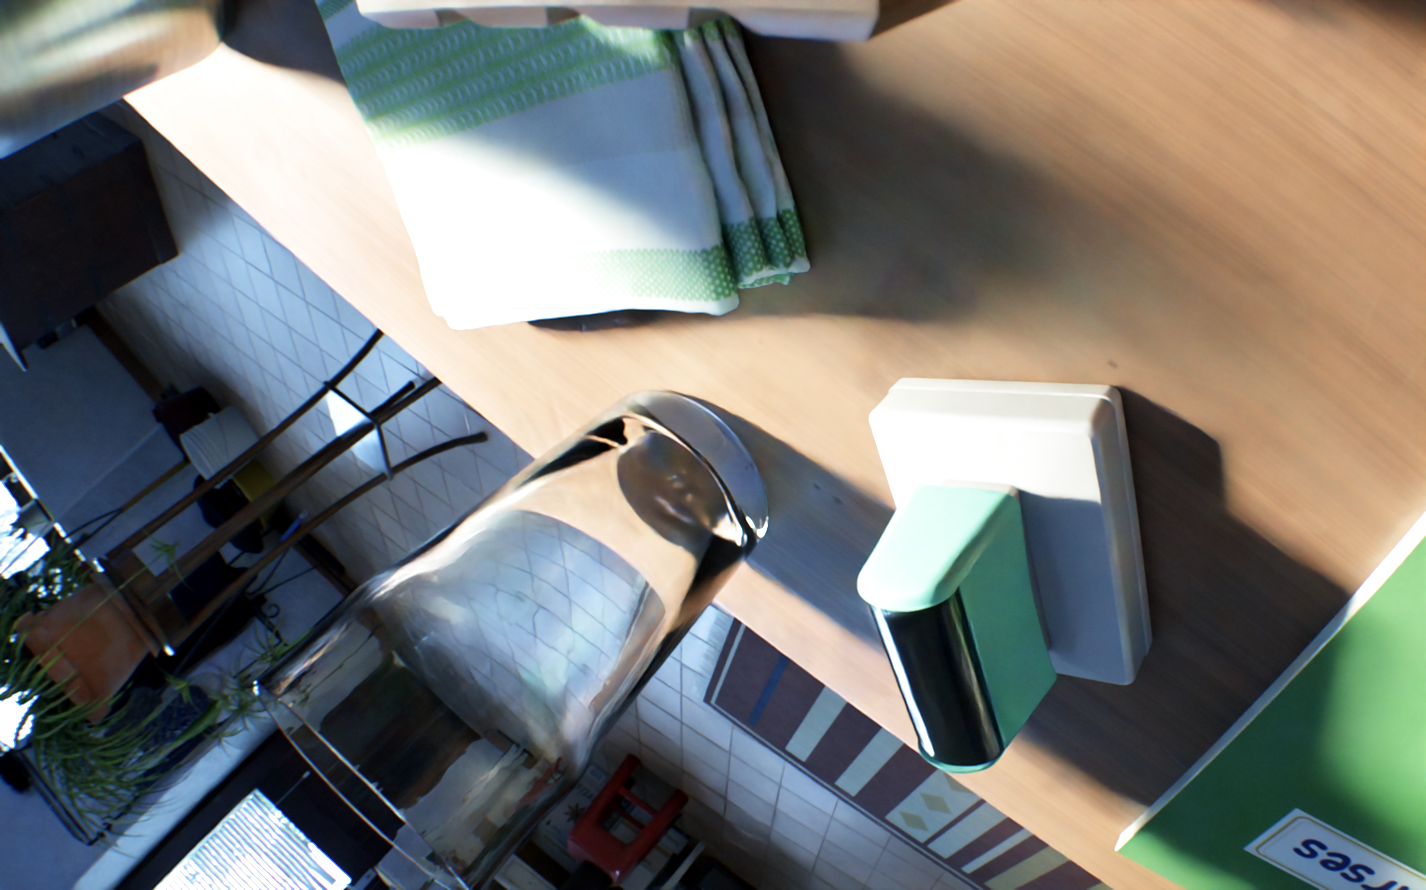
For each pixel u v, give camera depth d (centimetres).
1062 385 22.1
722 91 20.2
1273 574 22.5
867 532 29.7
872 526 29.4
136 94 39.5
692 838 378.2
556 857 360.8
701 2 7.1
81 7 23.7
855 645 34.1
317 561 419.6
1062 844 35.7
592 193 24.1
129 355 436.5
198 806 363.6
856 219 22.5
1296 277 17.7
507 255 27.0
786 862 337.5
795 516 31.1
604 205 23.9
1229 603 23.8
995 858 250.5
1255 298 18.5
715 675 265.9
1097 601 23.4
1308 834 26.6
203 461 378.0
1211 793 27.7
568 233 25.1
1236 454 21.0
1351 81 14.9
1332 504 20.4
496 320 28.4
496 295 27.3
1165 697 27.3
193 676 363.5
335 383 218.3
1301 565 21.9
